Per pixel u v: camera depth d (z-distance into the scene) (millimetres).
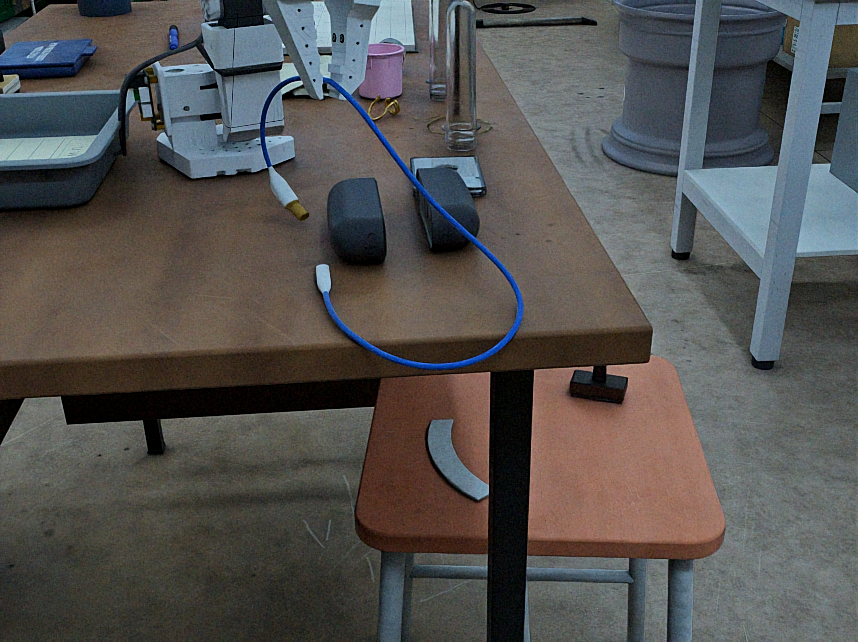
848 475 1660
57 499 1636
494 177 767
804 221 2038
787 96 3760
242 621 1385
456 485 890
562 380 1055
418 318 559
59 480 1683
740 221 2044
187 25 1318
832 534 1529
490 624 734
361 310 569
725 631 1354
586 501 872
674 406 1006
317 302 579
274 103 766
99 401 1246
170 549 1522
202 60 1135
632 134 3084
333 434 1792
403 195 735
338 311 568
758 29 2818
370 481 903
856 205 2113
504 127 884
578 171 3040
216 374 536
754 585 1432
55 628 1379
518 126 886
